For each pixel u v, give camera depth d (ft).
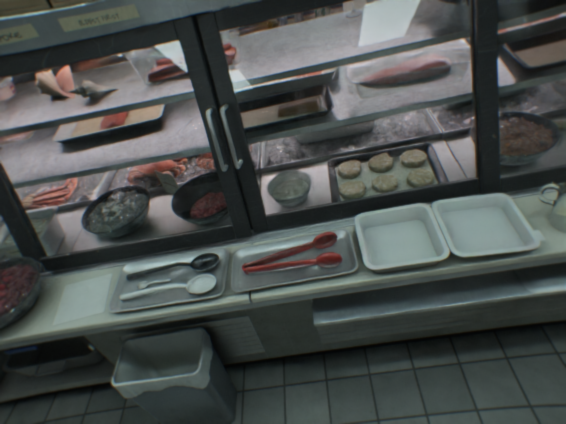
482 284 3.426
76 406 5.467
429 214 3.245
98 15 2.977
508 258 2.972
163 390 4.189
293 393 4.987
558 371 4.604
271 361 5.341
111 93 3.884
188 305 3.251
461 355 4.912
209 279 3.351
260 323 4.448
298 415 4.794
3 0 2.943
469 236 3.137
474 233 3.152
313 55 3.585
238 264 3.425
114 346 4.633
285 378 5.141
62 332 3.372
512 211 3.179
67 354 5.429
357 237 3.401
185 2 2.937
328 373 5.075
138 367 4.583
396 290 3.547
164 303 3.240
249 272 3.309
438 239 3.072
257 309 4.279
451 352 4.961
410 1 4.006
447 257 3.081
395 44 3.402
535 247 2.882
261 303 3.247
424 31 3.463
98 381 5.134
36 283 3.463
